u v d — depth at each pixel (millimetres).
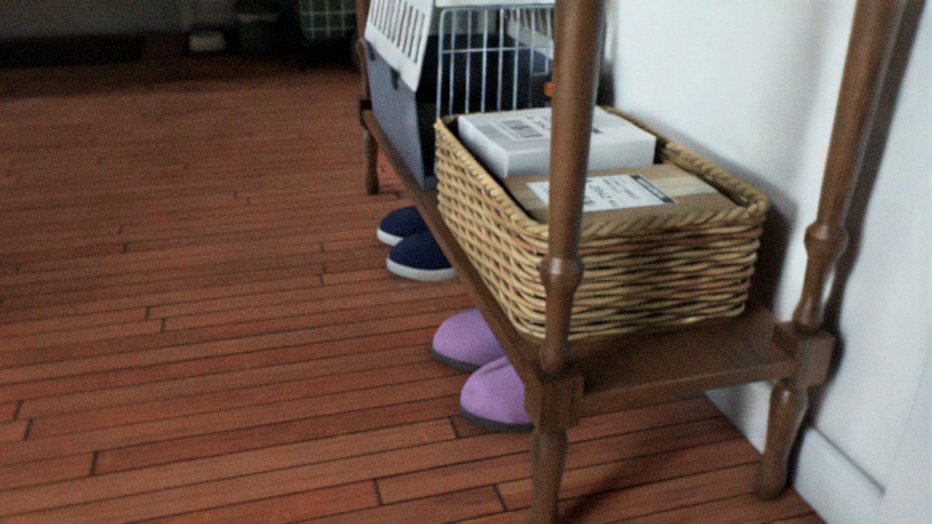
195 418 898
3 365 991
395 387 957
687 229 701
